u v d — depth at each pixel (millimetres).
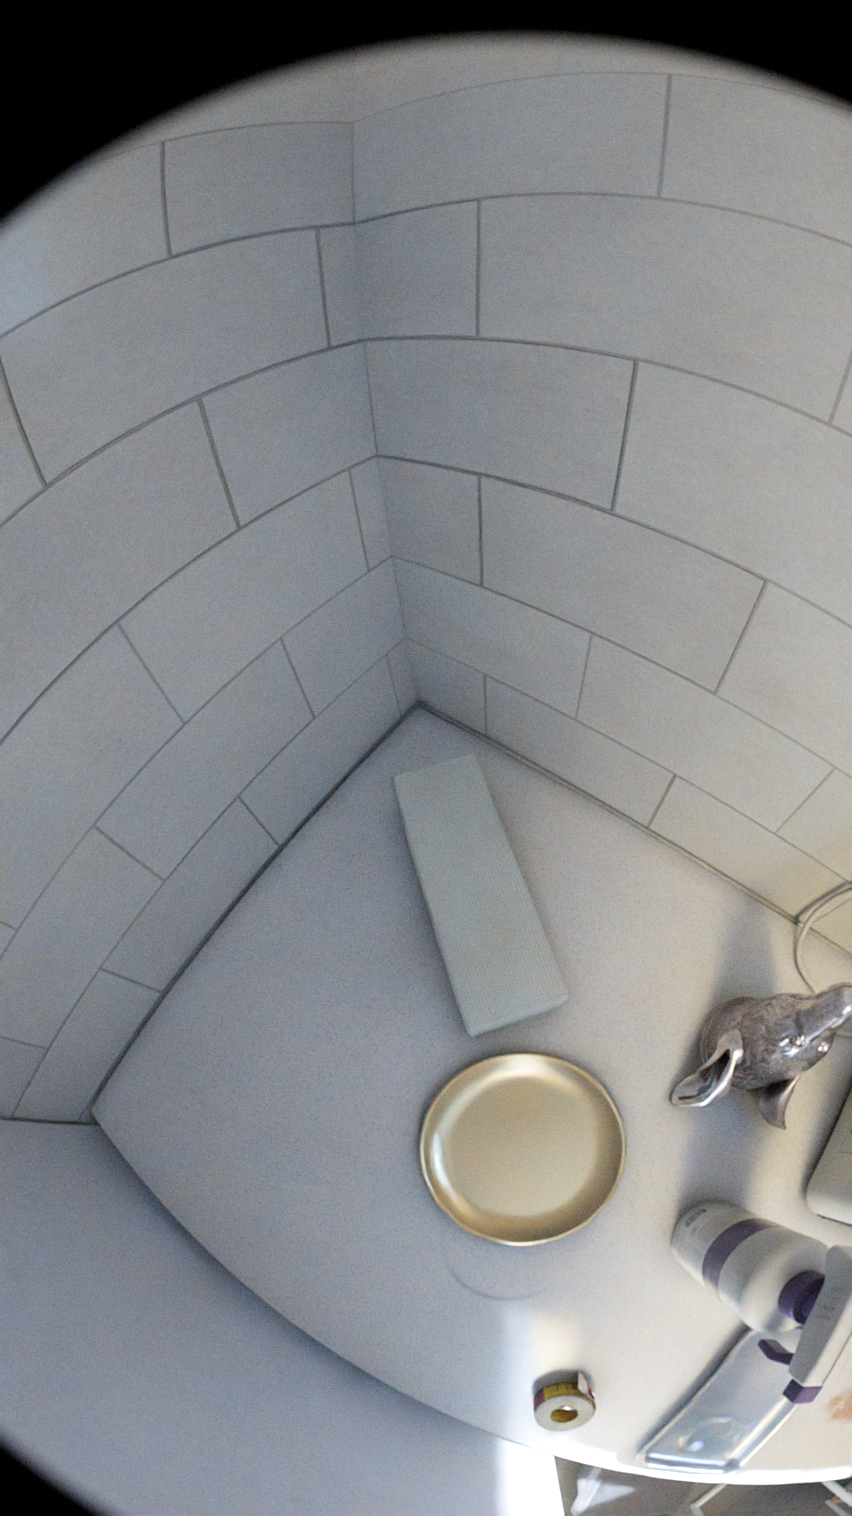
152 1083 355
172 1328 175
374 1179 339
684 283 118
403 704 546
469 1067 379
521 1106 374
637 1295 291
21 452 96
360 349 218
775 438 166
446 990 419
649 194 77
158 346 117
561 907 458
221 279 109
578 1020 410
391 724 547
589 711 414
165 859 340
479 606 387
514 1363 257
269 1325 257
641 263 117
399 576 409
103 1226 224
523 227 116
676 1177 345
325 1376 226
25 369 64
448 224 121
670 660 322
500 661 429
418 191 99
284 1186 327
